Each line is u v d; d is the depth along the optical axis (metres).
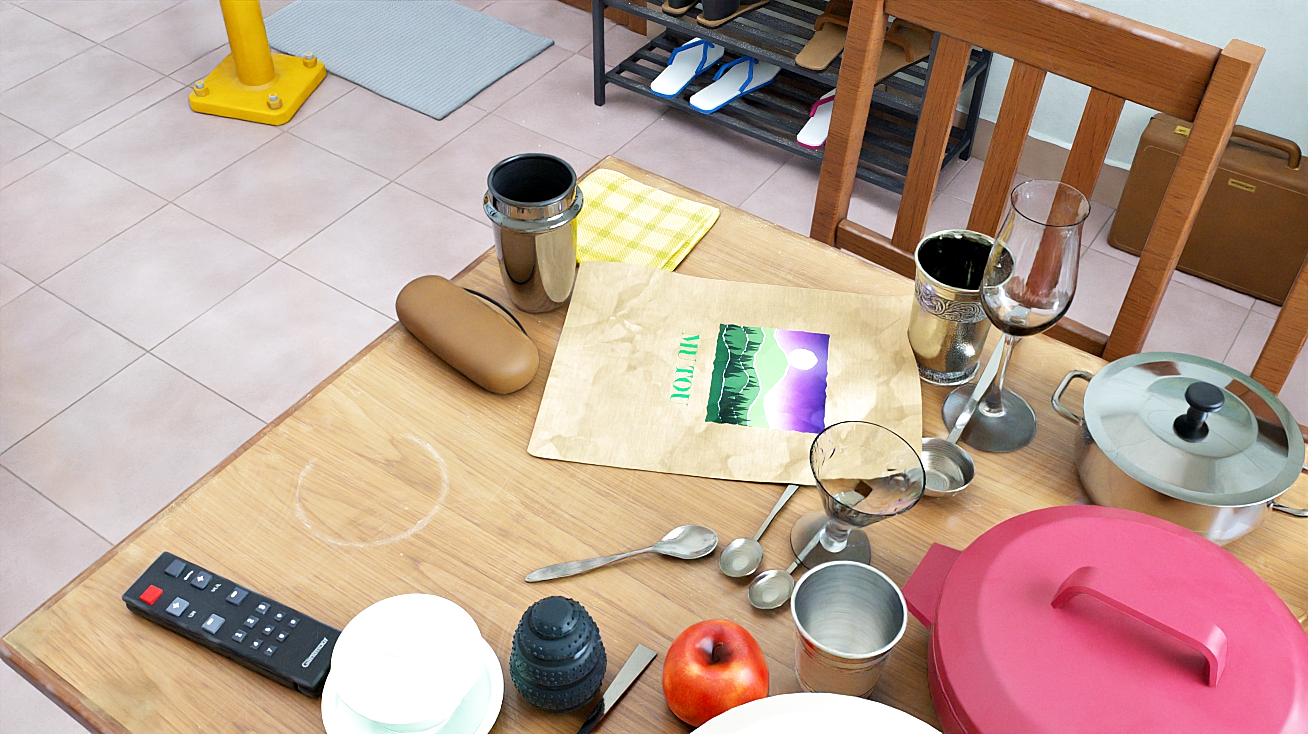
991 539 0.859
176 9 3.061
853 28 1.393
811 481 1.008
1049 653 0.781
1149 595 0.774
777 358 1.115
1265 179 2.179
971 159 2.639
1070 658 0.778
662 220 1.250
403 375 1.099
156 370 2.169
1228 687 0.765
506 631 0.912
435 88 2.801
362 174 2.582
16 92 2.792
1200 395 0.944
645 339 1.132
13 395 2.124
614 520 0.986
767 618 0.922
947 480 1.016
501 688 0.854
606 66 2.889
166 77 2.841
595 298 1.168
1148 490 0.931
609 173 1.303
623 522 0.985
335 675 0.812
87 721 0.861
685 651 0.833
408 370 1.104
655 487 1.010
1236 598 0.813
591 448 1.037
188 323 2.257
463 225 2.464
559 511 0.992
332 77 2.846
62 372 2.164
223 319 2.264
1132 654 0.778
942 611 0.822
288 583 0.941
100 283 2.332
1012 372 1.108
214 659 0.893
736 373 1.102
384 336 1.136
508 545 0.968
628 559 0.959
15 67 2.866
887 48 2.444
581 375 1.099
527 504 0.997
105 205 2.501
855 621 0.879
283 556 0.959
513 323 1.148
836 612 0.878
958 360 1.072
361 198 2.524
